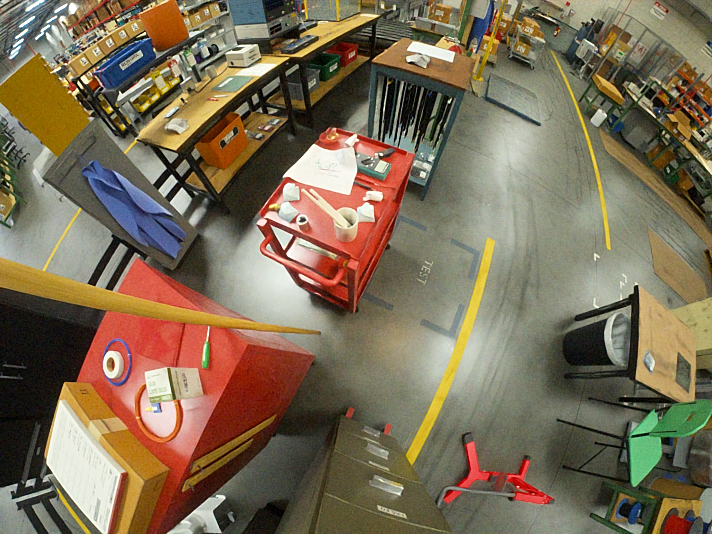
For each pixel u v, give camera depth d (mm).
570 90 3367
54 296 132
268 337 901
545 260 1827
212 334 489
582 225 1981
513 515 1046
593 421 1260
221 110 1338
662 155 2397
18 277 94
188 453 383
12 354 554
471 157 2260
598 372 1110
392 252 1855
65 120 572
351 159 941
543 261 1823
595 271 1780
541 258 1834
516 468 1208
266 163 2217
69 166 684
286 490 1215
